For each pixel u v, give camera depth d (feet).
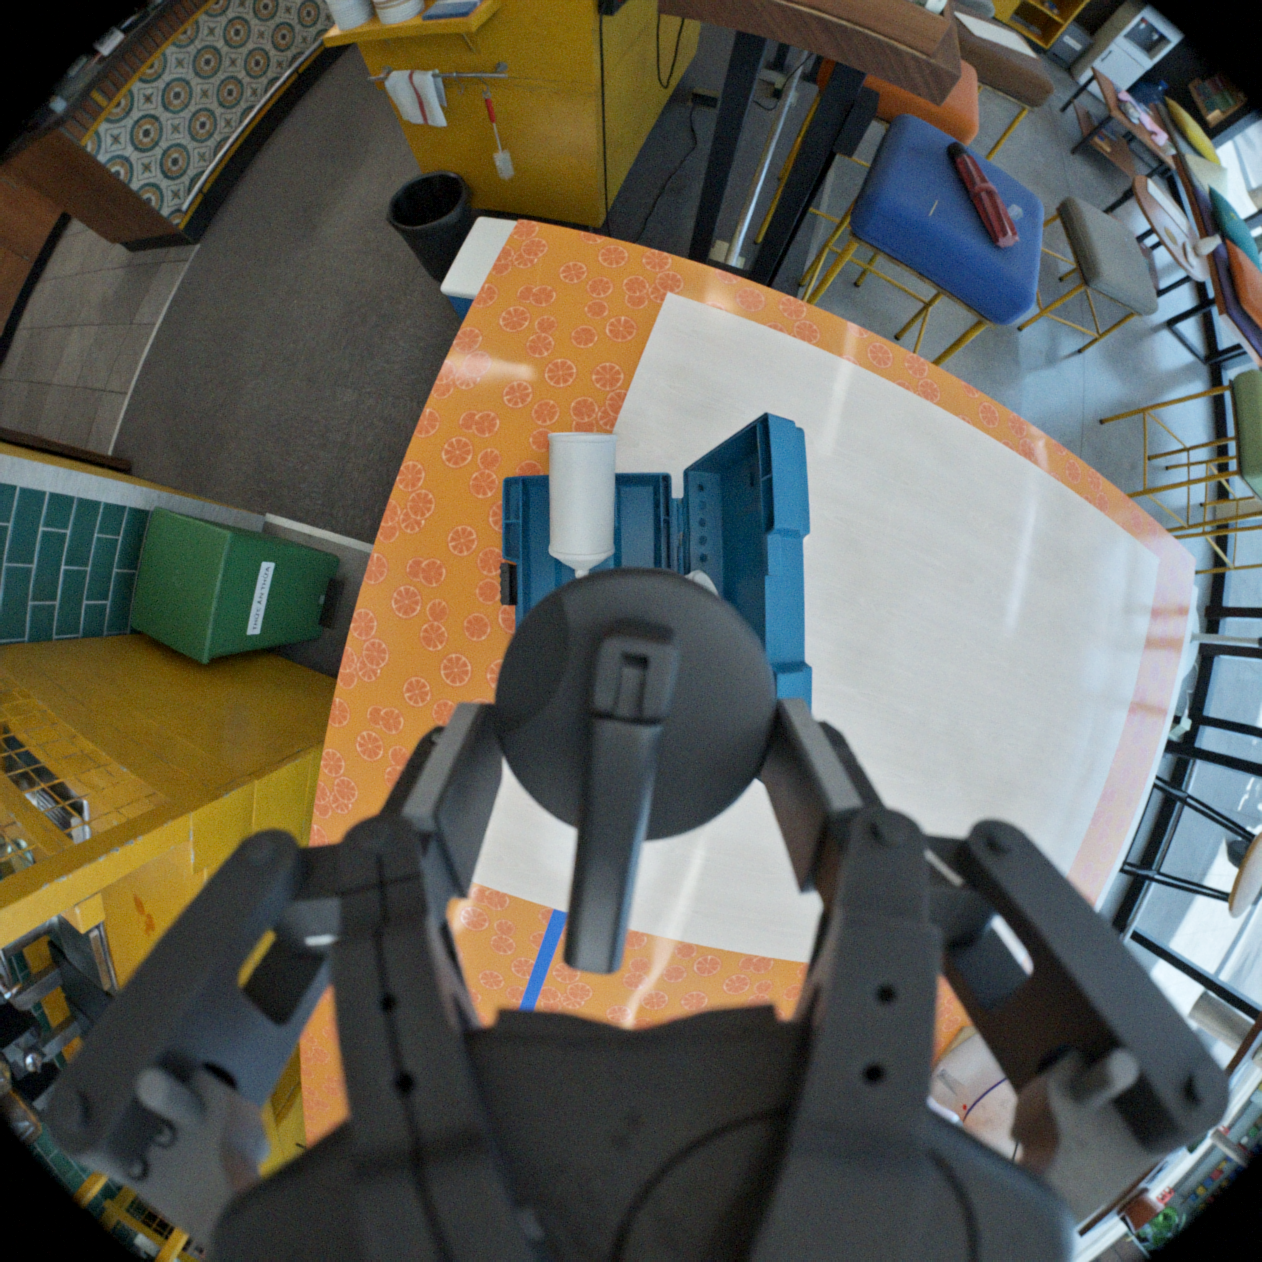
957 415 1.882
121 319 3.936
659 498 1.742
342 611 4.355
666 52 2.971
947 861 0.216
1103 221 3.005
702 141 4.250
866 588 1.887
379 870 0.196
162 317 3.998
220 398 4.148
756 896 1.930
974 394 1.882
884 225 2.152
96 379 3.968
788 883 1.934
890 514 1.877
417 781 0.260
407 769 0.288
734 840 1.911
